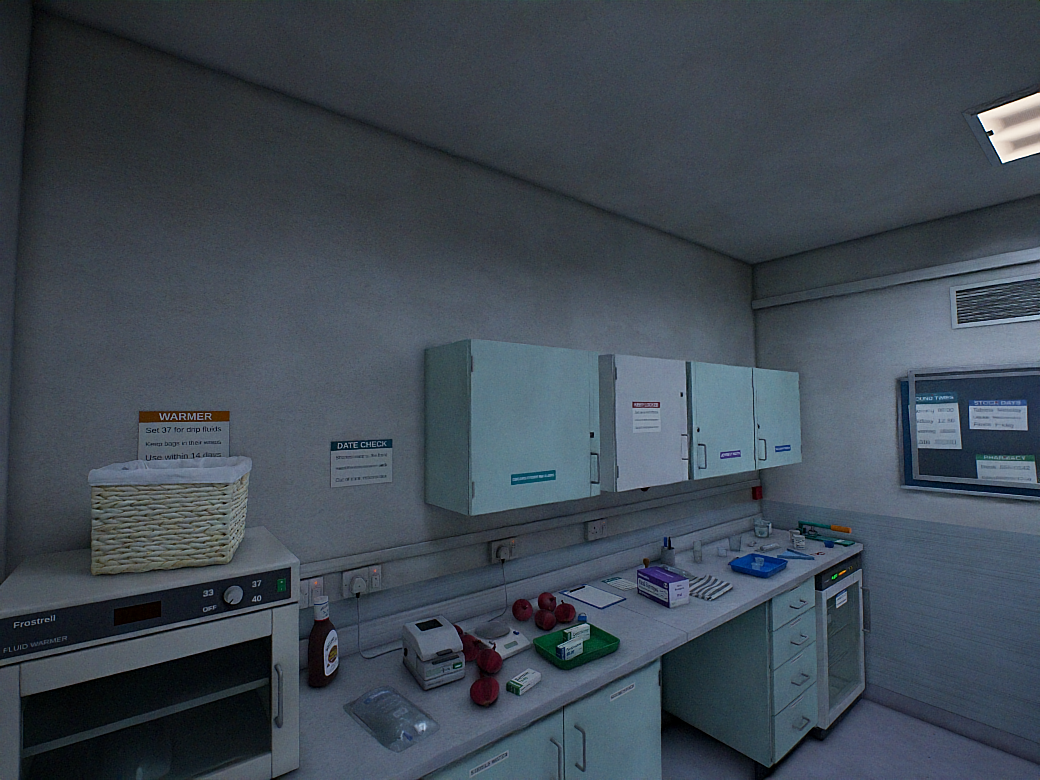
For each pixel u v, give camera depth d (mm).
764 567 2378
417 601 1723
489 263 1979
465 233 1914
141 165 1288
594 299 2353
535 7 1200
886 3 1183
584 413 1825
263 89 1482
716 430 2382
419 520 1742
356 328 1631
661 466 2110
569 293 2251
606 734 1458
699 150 1872
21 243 1138
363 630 1583
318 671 1356
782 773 2195
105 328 1229
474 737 1155
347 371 1607
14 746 768
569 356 1789
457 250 1888
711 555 2604
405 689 1358
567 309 2238
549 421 1716
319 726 1195
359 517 1610
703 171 2038
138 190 1282
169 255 1319
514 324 2045
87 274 1211
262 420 1444
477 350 1543
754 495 3200
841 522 2882
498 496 1568
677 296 2780
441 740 1142
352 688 1364
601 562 2280
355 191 1648
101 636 841
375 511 1644
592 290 2347
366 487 1629
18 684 776
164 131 1322
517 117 1655
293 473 1491
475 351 1538
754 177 2091
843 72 1433
